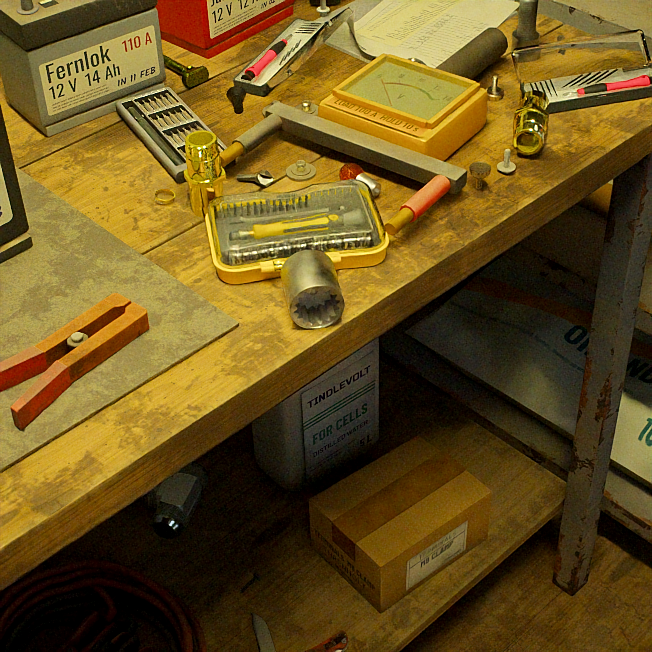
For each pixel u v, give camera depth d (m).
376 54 1.333
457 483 1.650
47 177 1.181
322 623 1.602
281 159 1.195
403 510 1.615
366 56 1.341
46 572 1.597
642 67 1.314
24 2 1.162
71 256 1.077
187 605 1.630
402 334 2.113
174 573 1.671
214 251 1.055
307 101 1.251
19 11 1.167
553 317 1.942
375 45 1.358
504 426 1.938
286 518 1.740
